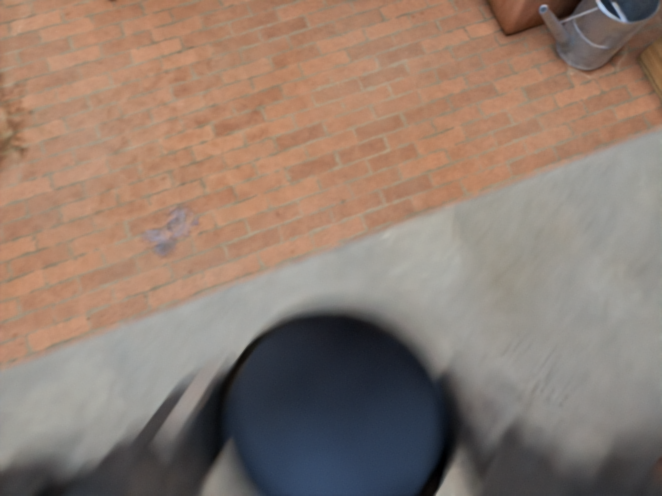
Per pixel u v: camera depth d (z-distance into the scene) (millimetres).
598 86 1365
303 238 1217
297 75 1331
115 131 1265
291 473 114
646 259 318
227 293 300
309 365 129
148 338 291
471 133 1311
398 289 305
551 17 1126
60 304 1150
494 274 311
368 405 124
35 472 86
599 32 1240
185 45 1338
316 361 130
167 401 122
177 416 107
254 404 123
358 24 1380
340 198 1248
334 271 306
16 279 1160
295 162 1267
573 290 310
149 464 88
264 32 1360
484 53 1376
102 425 278
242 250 1202
